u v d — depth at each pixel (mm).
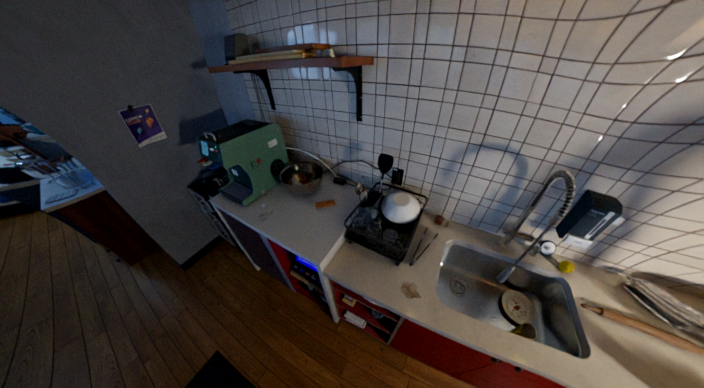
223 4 1015
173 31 1135
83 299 1393
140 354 1116
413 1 633
